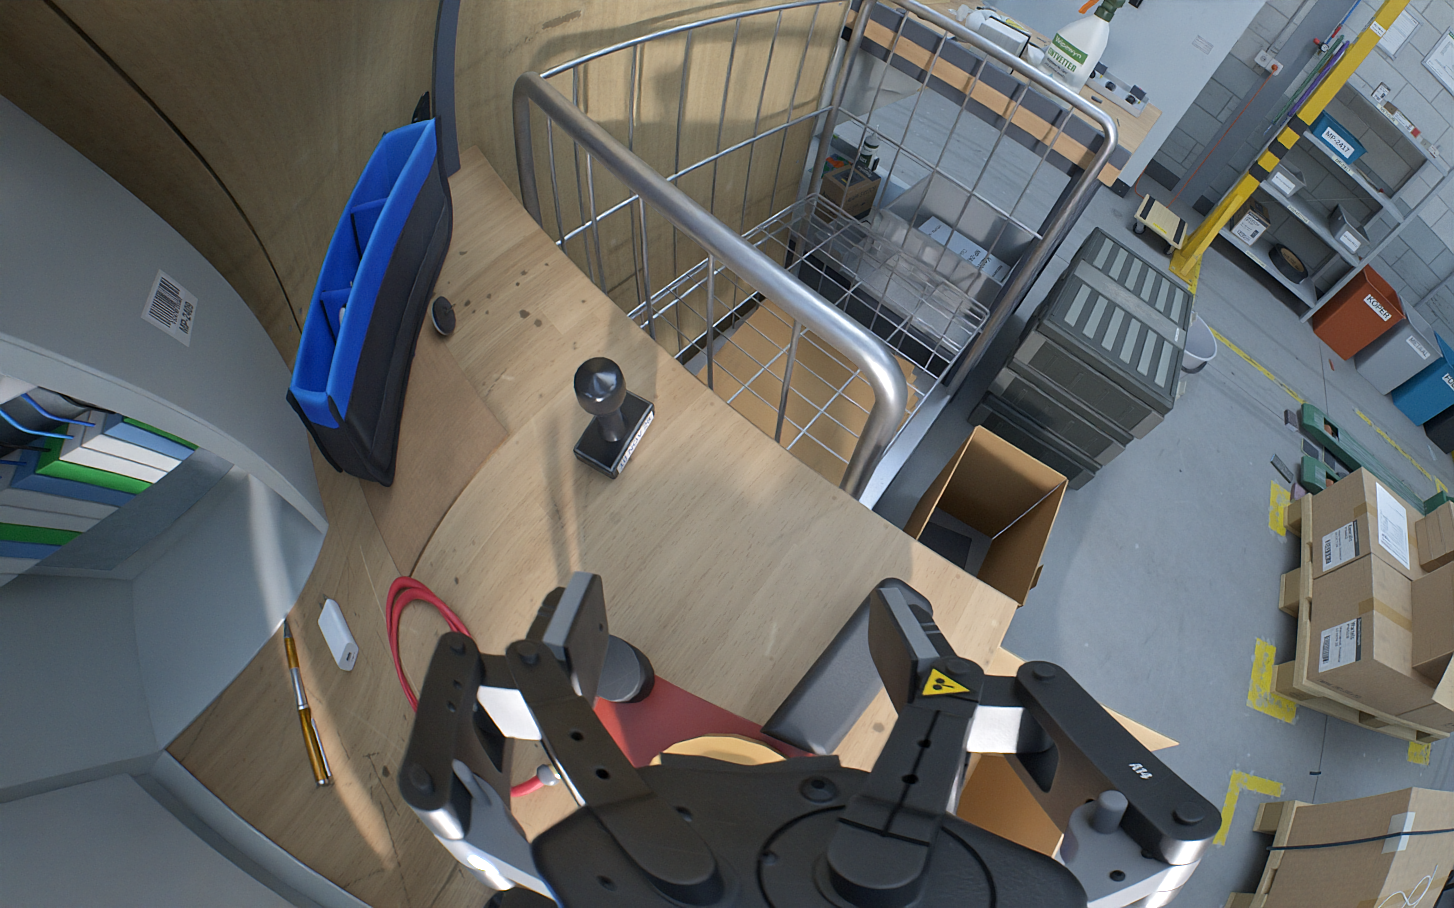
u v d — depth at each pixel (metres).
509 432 0.257
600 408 0.250
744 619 0.280
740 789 0.054
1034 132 0.968
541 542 0.234
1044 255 1.048
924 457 1.432
